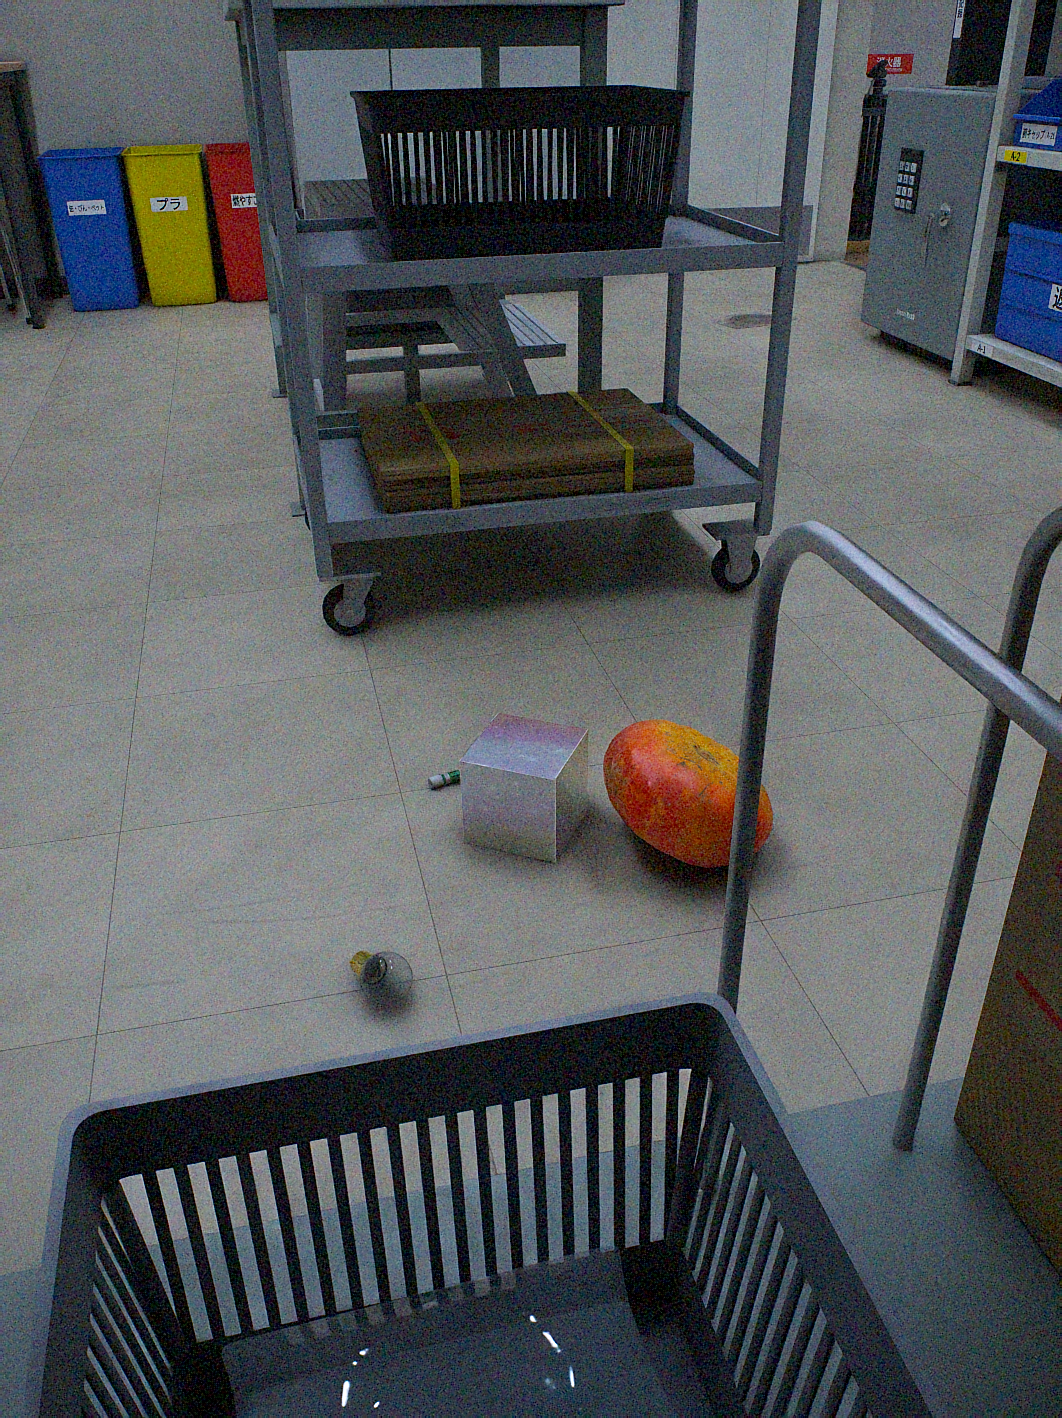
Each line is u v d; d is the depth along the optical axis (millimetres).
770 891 1140
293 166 3649
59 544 1958
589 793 1292
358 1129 543
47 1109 917
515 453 1628
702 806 1091
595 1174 591
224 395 2772
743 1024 987
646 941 1079
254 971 1051
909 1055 954
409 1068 536
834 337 3218
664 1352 609
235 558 1893
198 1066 954
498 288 2754
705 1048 567
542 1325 623
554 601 1732
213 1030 989
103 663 1579
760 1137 515
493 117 1412
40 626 1682
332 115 3411
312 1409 586
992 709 564
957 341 2734
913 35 5200
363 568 1596
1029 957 633
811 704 1456
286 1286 649
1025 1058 649
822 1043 967
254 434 2492
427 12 1741
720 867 1174
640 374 2889
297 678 1534
